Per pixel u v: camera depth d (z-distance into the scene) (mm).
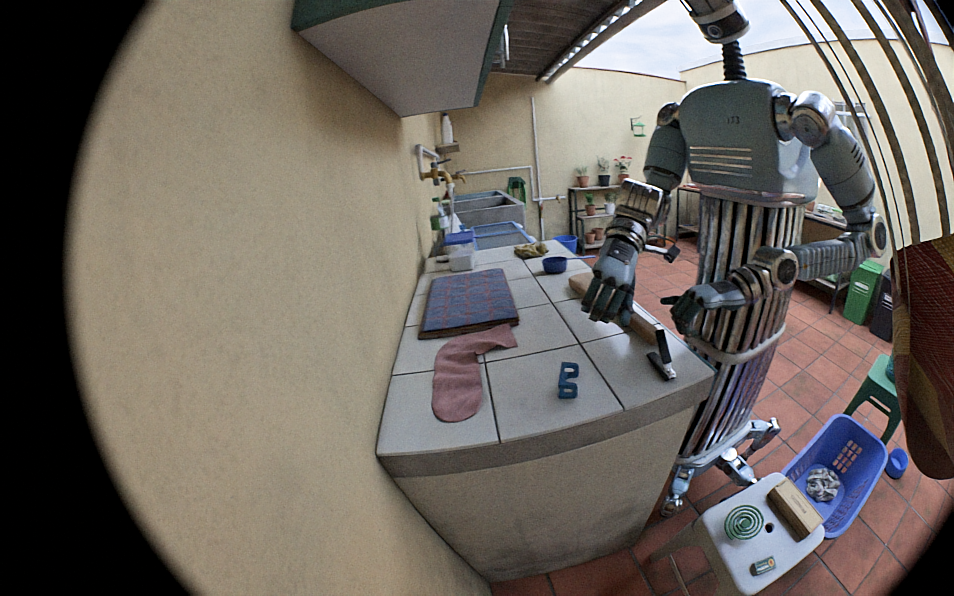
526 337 613
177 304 83
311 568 102
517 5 1493
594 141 3666
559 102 3398
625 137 3742
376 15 231
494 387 474
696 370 457
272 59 165
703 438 773
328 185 346
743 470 713
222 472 78
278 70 182
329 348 299
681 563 608
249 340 156
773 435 839
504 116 3308
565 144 3595
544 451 395
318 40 233
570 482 445
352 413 312
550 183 3713
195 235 104
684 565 596
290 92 217
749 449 920
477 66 515
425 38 337
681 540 531
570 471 431
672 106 715
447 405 425
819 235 2201
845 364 1247
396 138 815
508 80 3166
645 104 3647
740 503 480
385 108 672
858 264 353
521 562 572
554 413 412
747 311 652
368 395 381
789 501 396
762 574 270
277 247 217
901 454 441
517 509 444
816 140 367
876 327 1345
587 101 3469
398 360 549
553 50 2390
